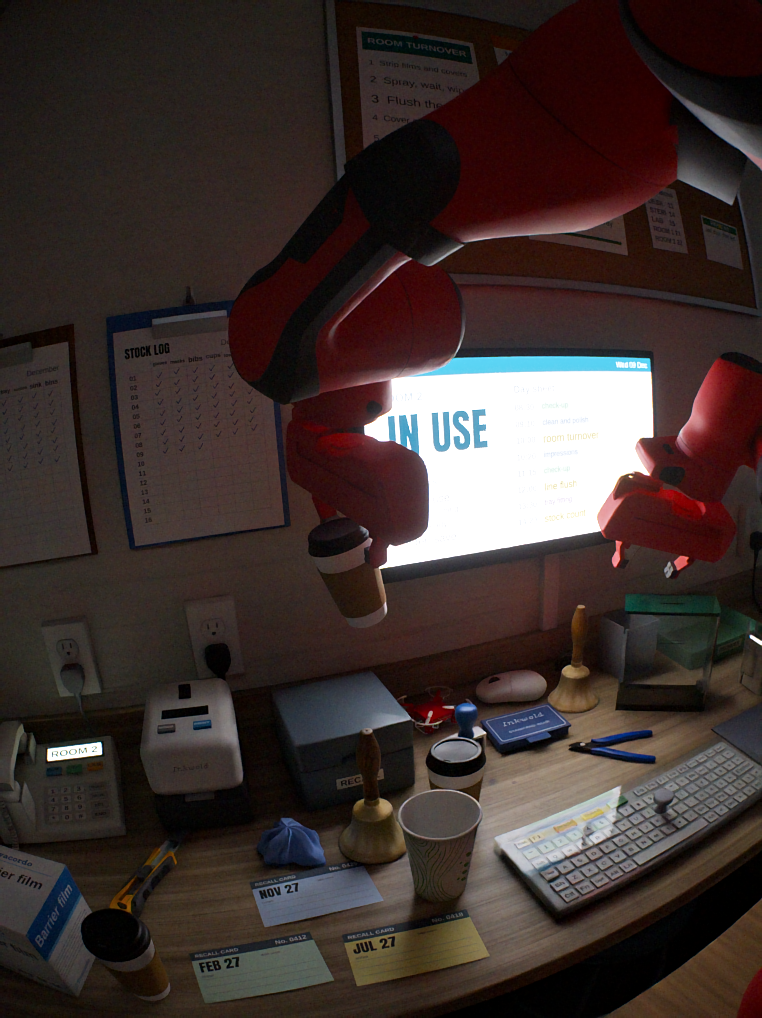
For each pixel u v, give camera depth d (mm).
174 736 679
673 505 712
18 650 816
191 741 672
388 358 441
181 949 485
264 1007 415
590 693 910
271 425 849
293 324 377
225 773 679
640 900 501
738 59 85
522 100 228
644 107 192
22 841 612
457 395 831
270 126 753
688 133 192
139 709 874
